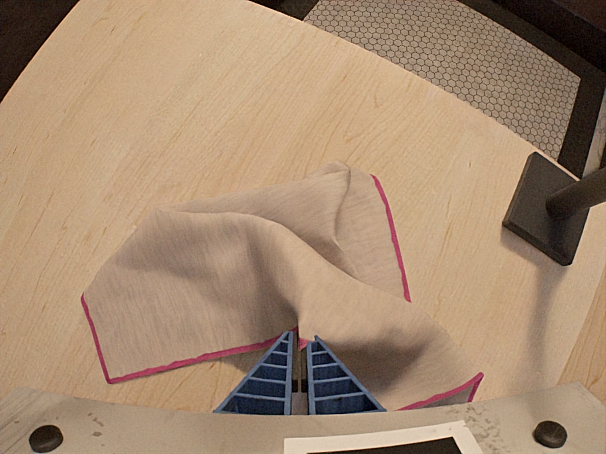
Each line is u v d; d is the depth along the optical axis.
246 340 0.216
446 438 0.057
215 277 0.228
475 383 0.216
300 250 0.180
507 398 0.066
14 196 0.256
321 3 1.143
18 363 0.231
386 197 0.242
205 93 0.261
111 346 0.230
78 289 0.240
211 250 0.227
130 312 0.234
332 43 0.265
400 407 0.204
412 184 0.242
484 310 0.226
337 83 0.258
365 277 0.232
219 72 0.264
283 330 0.178
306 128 0.253
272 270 0.184
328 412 0.099
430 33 1.106
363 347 0.160
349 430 0.062
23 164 0.260
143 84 0.266
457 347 0.214
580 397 0.061
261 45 0.267
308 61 0.262
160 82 0.265
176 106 0.261
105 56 0.274
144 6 0.282
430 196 0.241
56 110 0.267
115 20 0.281
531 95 1.054
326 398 0.098
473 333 0.223
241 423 0.064
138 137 0.258
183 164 0.252
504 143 0.245
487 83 1.066
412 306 0.199
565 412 0.058
